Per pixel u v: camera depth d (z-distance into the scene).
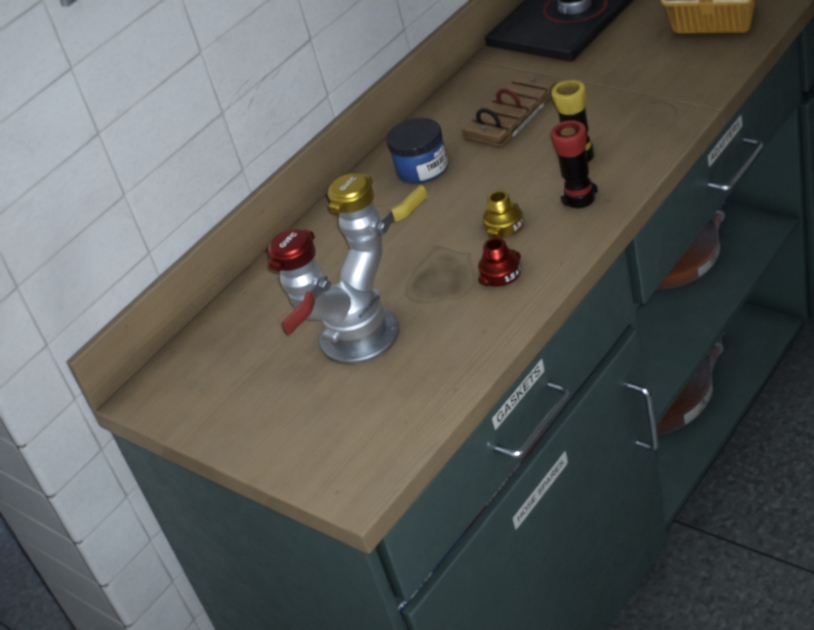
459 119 2.396
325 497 1.788
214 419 1.951
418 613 1.893
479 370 1.904
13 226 1.836
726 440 2.724
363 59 2.330
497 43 2.543
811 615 2.459
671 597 2.568
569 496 2.170
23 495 2.102
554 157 2.246
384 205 2.251
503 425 1.941
